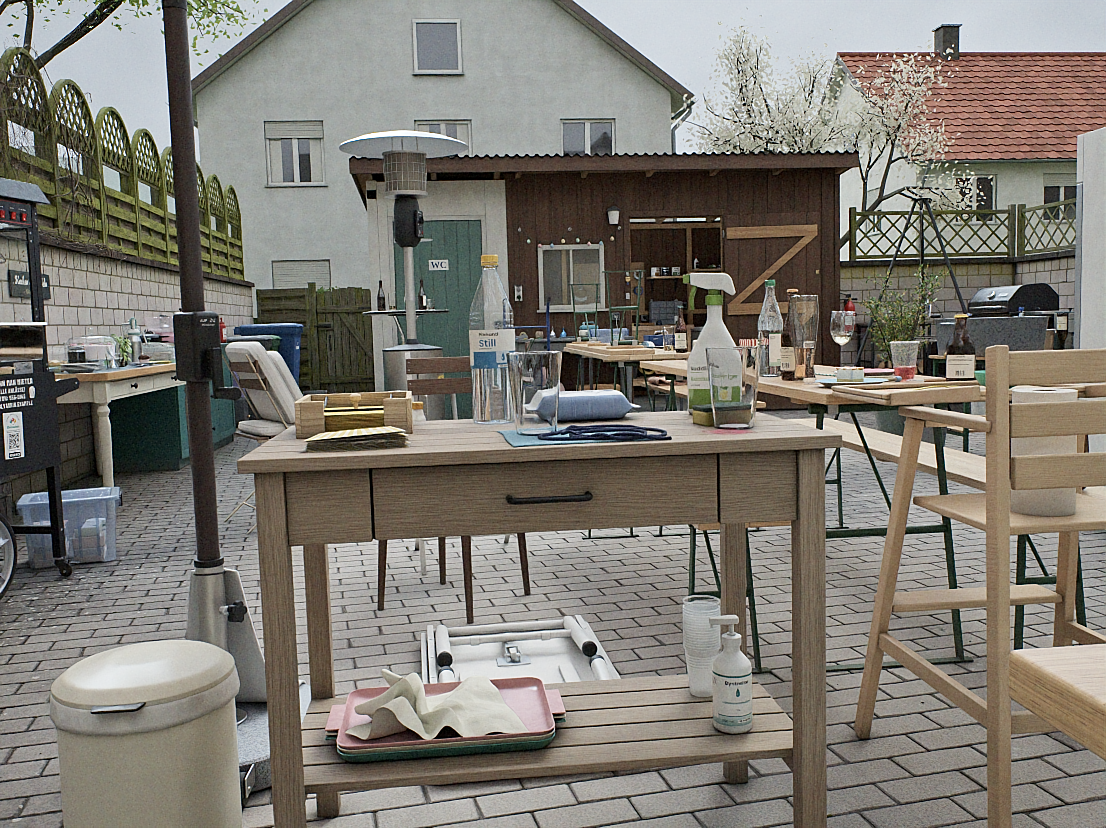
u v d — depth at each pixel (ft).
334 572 12.660
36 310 12.393
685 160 31.223
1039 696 1.653
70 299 21.512
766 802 6.325
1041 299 29.736
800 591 5.060
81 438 21.841
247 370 15.441
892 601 6.928
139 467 22.607
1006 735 5.440
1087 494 8.242
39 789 6.807
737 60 57.850
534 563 12.832
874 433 12.903
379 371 31.871
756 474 5.013
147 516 16.970
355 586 11.938
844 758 6.926
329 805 6.295
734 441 4.890
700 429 5.374
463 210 31.709
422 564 12.432
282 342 37.042
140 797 4.969
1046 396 5.933
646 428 5.388
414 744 5.255
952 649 9.093
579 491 4.922
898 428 22.540
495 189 31.759
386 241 31.535
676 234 41.015
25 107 20.327
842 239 60.146
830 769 6.757
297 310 42.138
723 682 5.472
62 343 20.969
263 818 6.305
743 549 6.441
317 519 4.796
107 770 4.940
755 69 57.013
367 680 8.732
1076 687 1.563
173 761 5.026
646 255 40.958
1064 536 7.003
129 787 4.953
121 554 14.067
